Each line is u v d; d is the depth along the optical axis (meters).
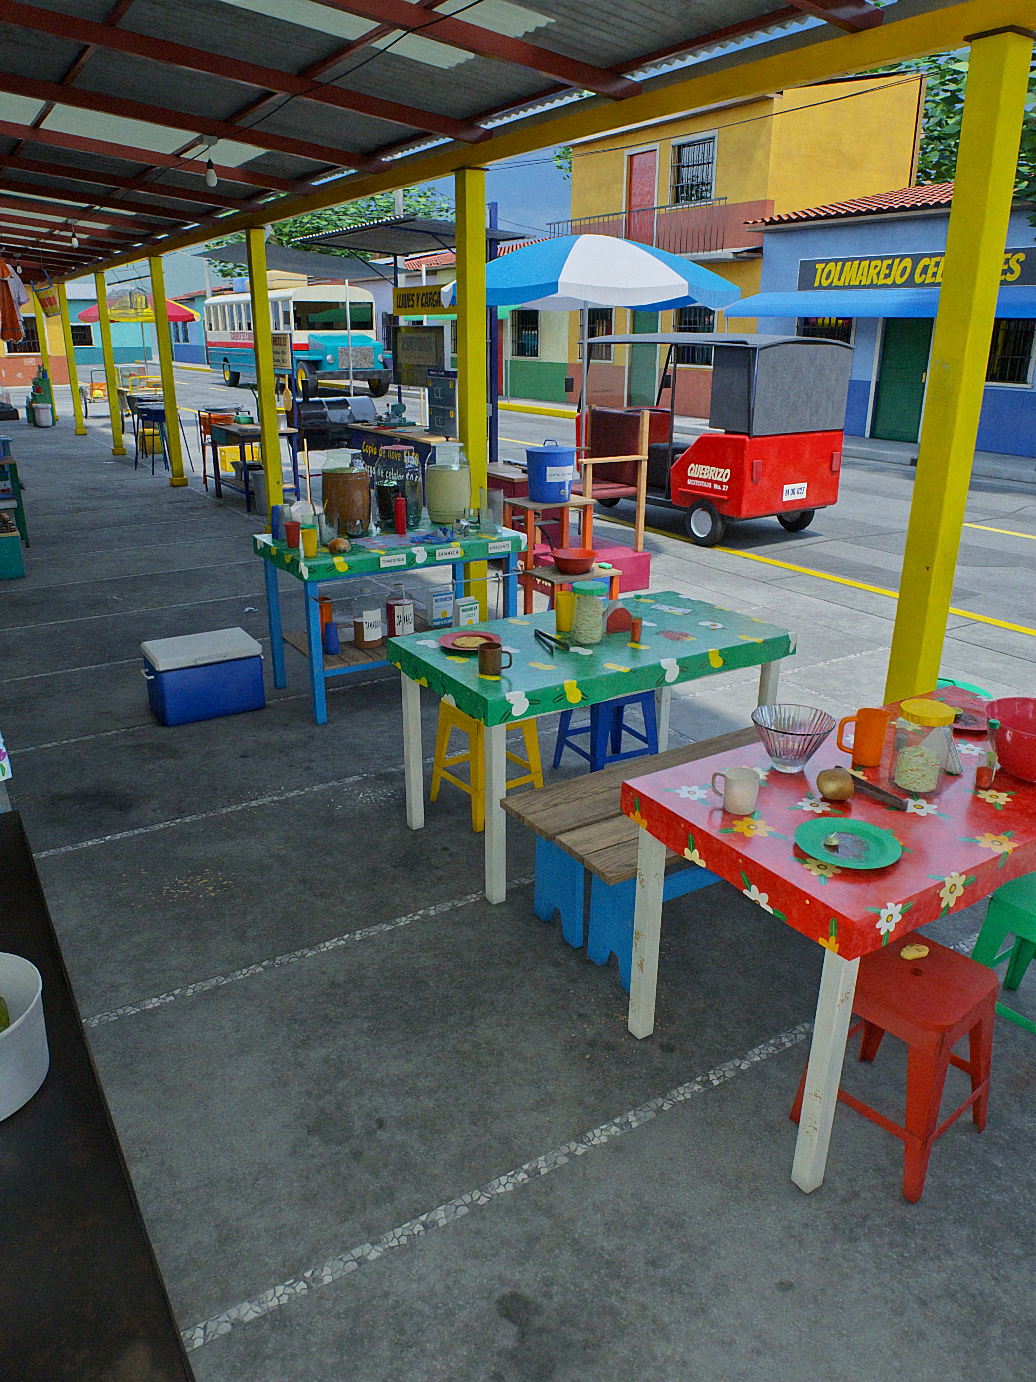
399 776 4.064
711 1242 1.977
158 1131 2.247
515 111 4.623
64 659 5.474
